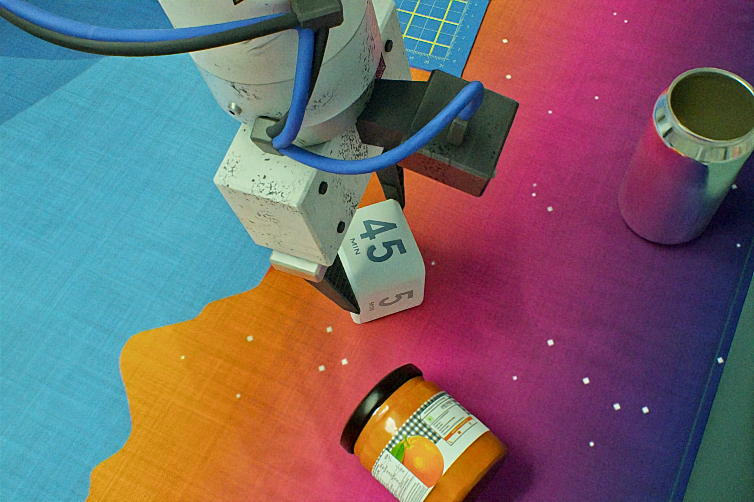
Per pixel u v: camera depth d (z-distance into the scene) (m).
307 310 0.608
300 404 0.576
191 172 0.664
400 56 0.460
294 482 0.552
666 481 0.550
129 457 0.560
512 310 0.607
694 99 0.586
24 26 0.283
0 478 0.554
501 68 0.710
